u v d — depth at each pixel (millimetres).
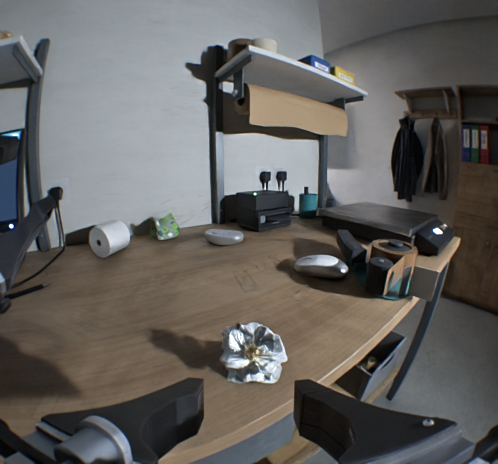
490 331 1004
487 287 1221
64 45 428
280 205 766
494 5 597
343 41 2171
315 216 918
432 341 1124
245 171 889
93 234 490
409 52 1651
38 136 459
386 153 2199
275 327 285
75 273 408
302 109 747
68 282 367
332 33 2027
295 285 395
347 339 251
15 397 105
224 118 795
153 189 713
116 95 578
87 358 200
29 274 371
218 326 287
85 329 248
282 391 185
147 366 208
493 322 1076
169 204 753
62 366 176
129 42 546
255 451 193
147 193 704
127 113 612
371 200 2460
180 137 725
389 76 1937
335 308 320
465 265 1406
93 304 310
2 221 308
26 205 486
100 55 510
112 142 608
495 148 1204
